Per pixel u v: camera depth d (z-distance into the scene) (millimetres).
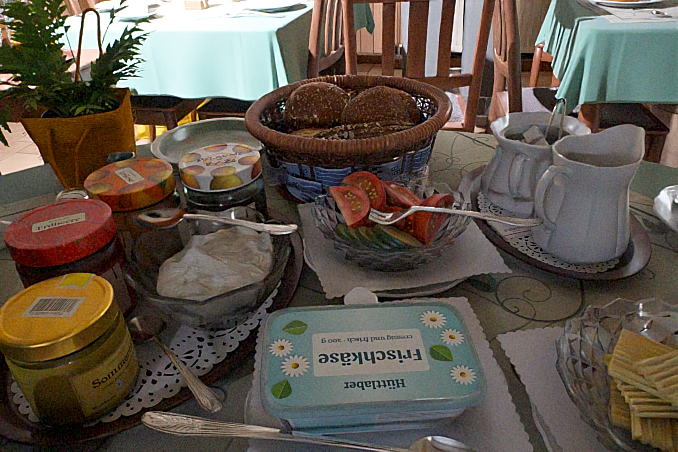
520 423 301
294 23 1590
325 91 634
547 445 295
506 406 313
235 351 388
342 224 468
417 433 316
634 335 320
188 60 1555
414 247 431
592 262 446
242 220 420
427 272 446
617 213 434
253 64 1511
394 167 542
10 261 514
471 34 2390
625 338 319
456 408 295
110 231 390
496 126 538
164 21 1624
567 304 421
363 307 350
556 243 452
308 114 627
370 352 314
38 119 578
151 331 407
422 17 1329
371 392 290
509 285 445
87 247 372
